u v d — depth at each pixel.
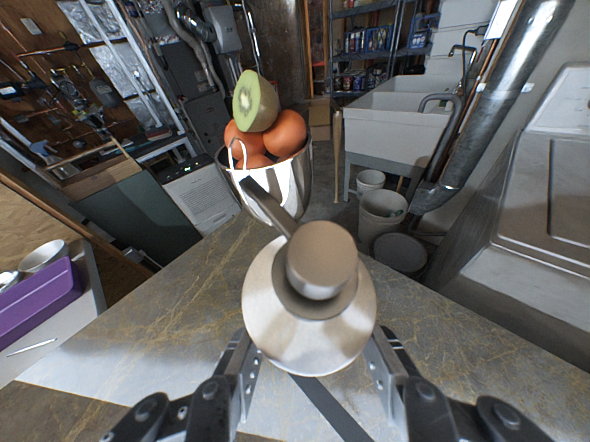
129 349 0.374
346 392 0.281
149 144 1.564
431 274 0.896
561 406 0.239
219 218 1.596
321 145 2.810
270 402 0.287
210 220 1.527
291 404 0.282
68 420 0.308
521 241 0.356
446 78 1.452
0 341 0.529
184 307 0.419
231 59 2.399
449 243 0.854
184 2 1.918
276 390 0.296
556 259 0.332
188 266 0.499
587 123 0.529
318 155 2.604
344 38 2.466
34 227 0.774
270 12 3.376
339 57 2.588
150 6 1.789
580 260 0.315
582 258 0.317
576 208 0.386
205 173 1.320
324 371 0.074
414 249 1.102
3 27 1.686
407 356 0.077
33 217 0.762
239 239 0.540
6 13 1.672
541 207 0.401
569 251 0.328
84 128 2.288
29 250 0.788
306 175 0.202
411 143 1.117
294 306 0.059
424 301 0.352
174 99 2.265
